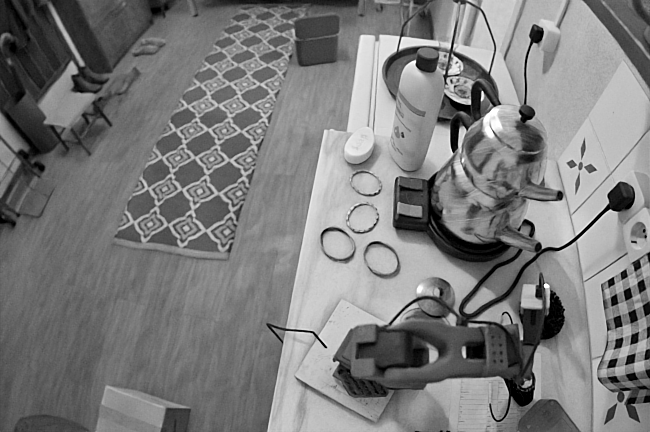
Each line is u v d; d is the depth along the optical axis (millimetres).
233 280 1541
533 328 355
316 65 2309
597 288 500
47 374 1291
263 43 2494
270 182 1806
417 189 624
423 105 537
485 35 1769
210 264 1584
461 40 1870
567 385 460
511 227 507
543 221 623
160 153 1950
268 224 1680
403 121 602
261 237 1646
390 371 279
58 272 1578
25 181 1941
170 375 1321
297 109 2079
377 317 551
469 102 840
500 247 575
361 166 706
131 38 2595
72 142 1927
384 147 730
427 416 464
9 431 1113
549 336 502
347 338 454
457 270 584
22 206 1799
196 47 2552
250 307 1475
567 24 613
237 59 2399
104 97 2229
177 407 1151
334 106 2080
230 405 1260
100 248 1646
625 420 341
